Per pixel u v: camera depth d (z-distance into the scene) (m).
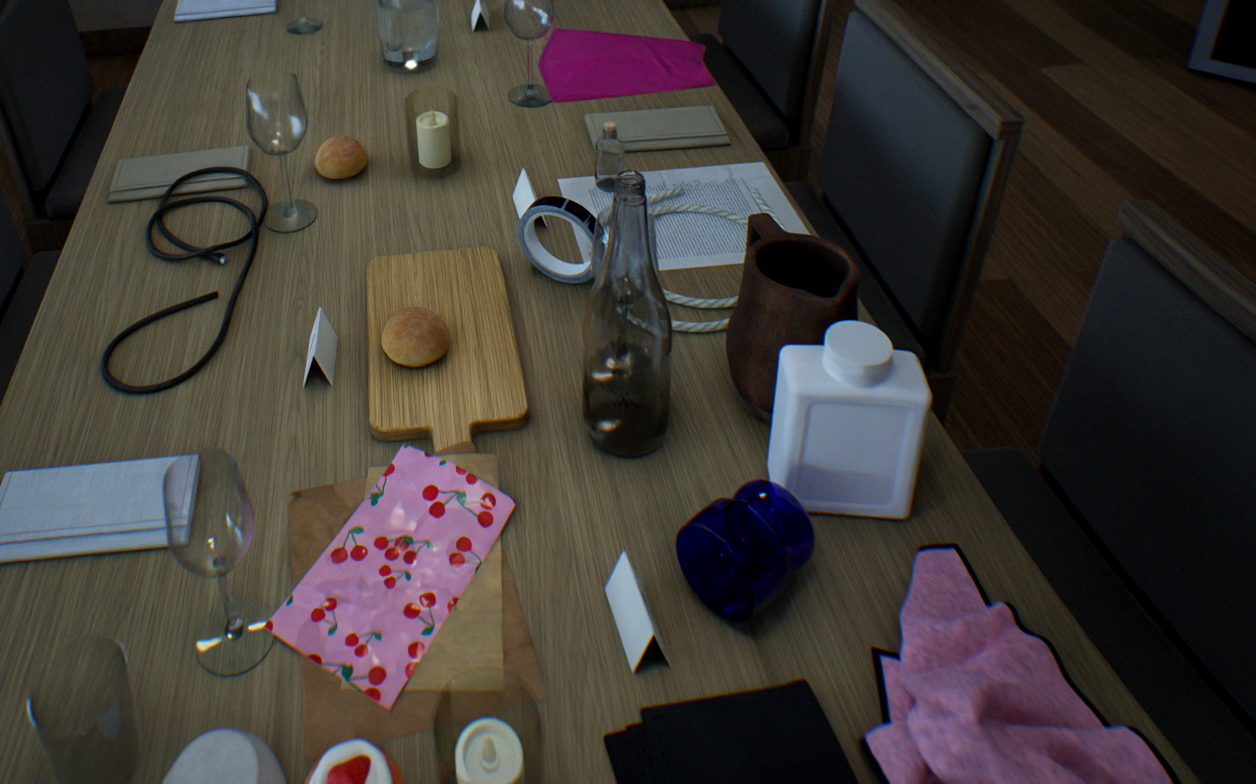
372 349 1.175
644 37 1.855
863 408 0.907
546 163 1.517
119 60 3.554
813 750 0.791
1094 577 1.196
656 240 1.344
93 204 1.497
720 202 1.409
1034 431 1.943
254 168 1.554
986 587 0.901
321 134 1.628
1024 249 2.399
